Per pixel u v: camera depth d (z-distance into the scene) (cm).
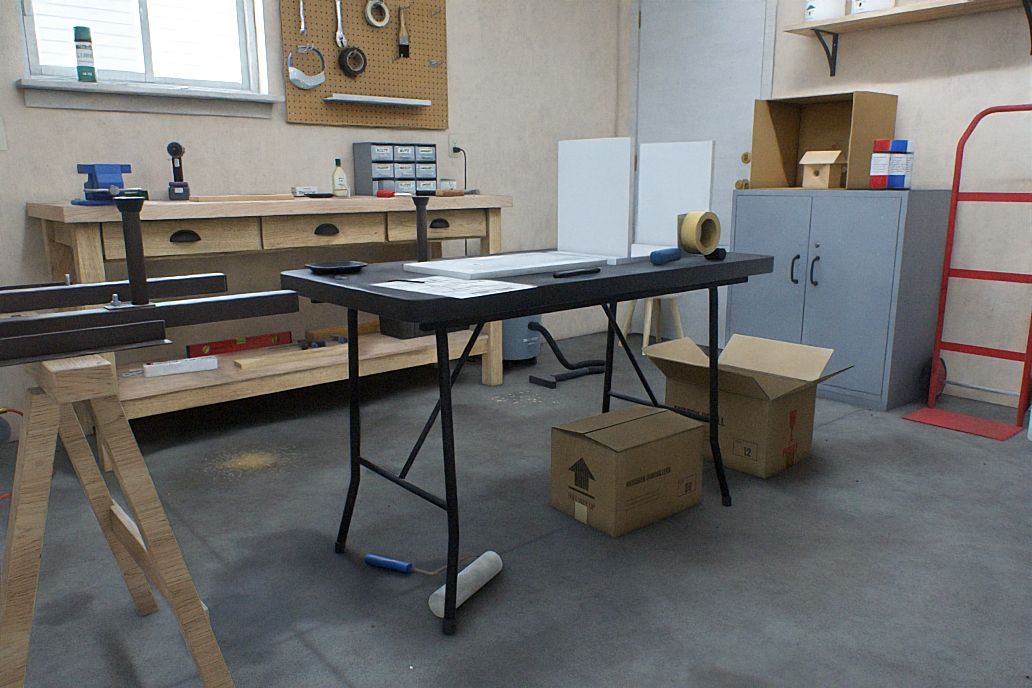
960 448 279.2
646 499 216.6
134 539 152.0
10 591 106.9
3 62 271.5
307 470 261.1
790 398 254.6
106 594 183.6
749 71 400.0
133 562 171.1
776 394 277.9
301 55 337.3
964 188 331.3
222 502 235.6
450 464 164.4
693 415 231.1
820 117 369.2
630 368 398.5
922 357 337.5
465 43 393.5
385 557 200.9
